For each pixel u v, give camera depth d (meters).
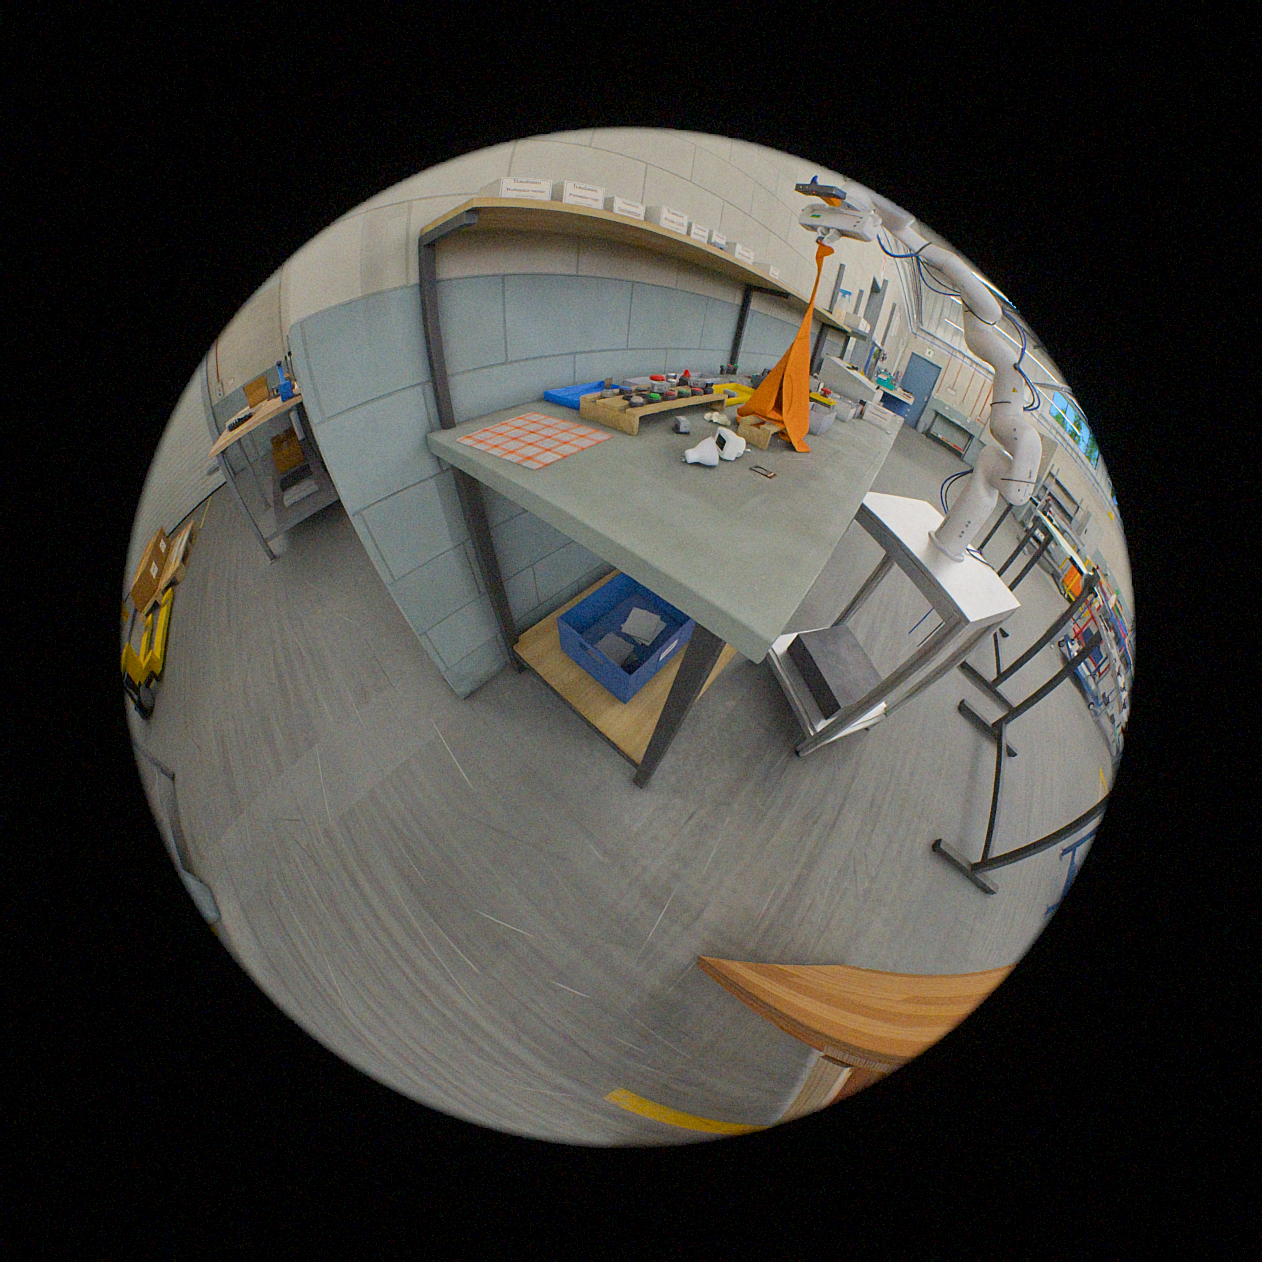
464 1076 0.396
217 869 0.523
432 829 0.897
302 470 1.943
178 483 1.608
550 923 0.783
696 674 0.473
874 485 2.962
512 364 0.603
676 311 0.802
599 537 0.392
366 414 0.448
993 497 0.507
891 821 1.003
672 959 0.742
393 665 1.232
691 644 0.442
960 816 0.991
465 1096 0.324
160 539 1.193
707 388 0.708
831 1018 0.272
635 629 1.204
